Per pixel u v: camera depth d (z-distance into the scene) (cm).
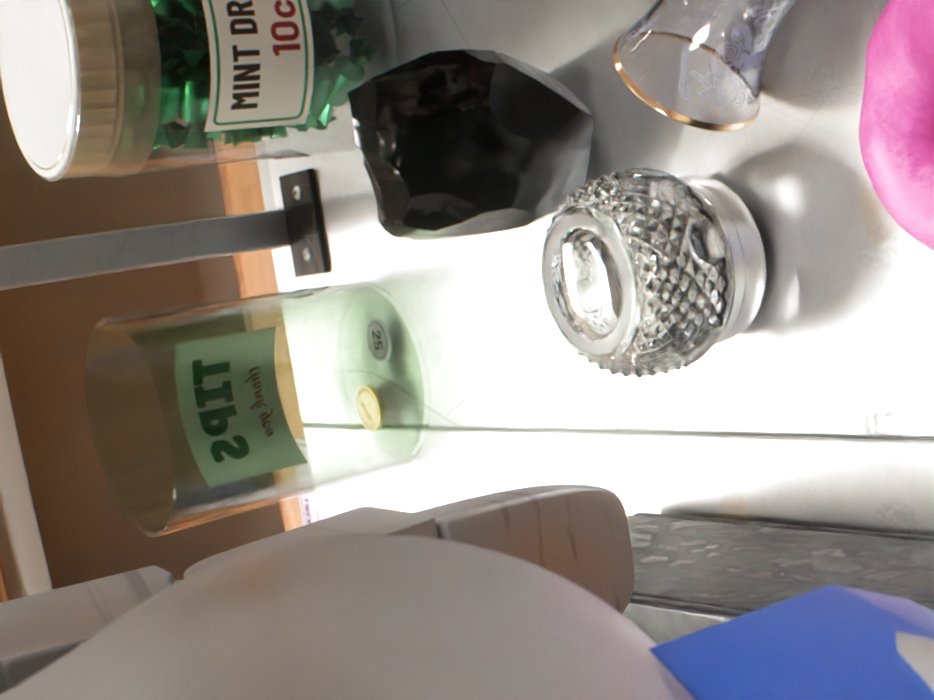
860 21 51.9
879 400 55.9
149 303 204.0
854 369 56.4
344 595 8.2
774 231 57.3
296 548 9.3
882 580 49.4
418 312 75.9
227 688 7.0
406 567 8.9
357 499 85.5
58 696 8.2
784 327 58.3
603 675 7.9
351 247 79.0
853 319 55.7
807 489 59.7
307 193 80.2
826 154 54.5
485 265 70.8
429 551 9.4
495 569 9.4
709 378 62.0
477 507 16.5
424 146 57.6
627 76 52.0
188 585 9.0
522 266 68.8
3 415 163.0
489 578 9.1
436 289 74.3
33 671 12.5
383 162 57.5
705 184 56.6
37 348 192.0
